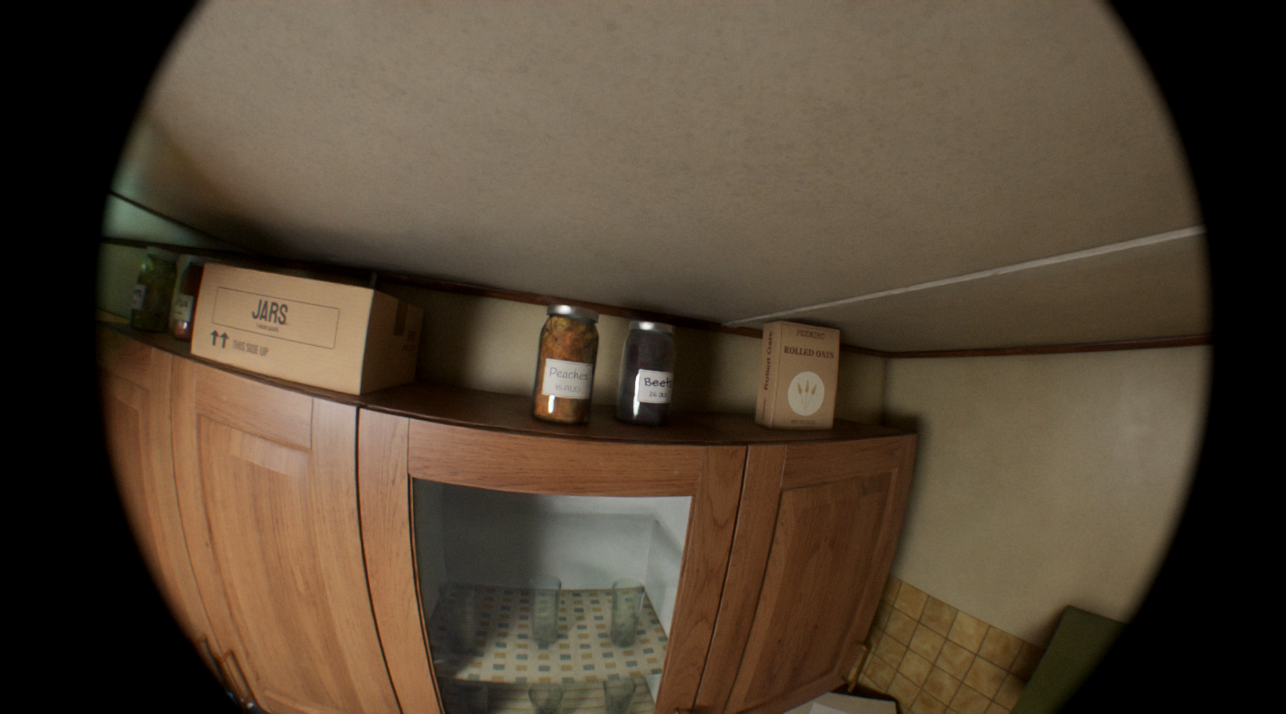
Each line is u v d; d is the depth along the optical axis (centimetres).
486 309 65.7
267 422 25.0
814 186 18.5
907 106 10.3
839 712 51.7
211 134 9.5
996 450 58.1
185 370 19.7
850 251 27.1
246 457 23.1
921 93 9.3
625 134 16.3
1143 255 9.2
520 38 9.8
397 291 59.8
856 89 10.4
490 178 21.5
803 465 47.1
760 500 44.4
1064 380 43.6
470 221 29.9
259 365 27.9
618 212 26.3
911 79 8.9
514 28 9.3
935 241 21.2
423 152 17.7
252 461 23.4
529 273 50.1
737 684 41.5
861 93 10.5
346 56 8.7
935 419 78.9
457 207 26.6
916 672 52.1
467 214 28.2
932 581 62.7
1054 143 7.8
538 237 33.7
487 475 34.1
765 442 47.5
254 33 5.1
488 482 34.0
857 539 50.6
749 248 30.6
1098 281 16.5
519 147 17.7
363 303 35.3
